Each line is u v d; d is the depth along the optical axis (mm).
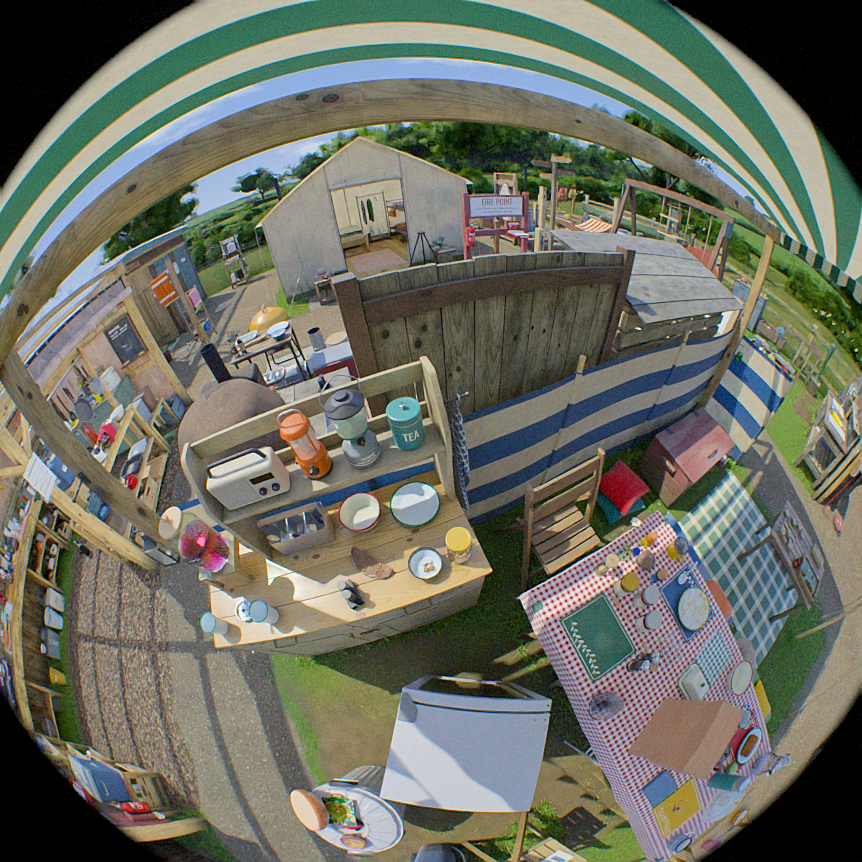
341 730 1163
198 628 1529
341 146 10545
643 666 663
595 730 641
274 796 747
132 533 1891
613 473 1884
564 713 1124
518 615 1562
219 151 242
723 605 927
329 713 1235
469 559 1024
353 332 895
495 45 136
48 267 153
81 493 1212
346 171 3520
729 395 1886
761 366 1445
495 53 161
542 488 1208
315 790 622
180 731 919
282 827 554
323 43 101
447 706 712
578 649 845
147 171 191
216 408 1174
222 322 5082
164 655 1324
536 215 7239
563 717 1118
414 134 31023
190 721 1009
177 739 857
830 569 853
